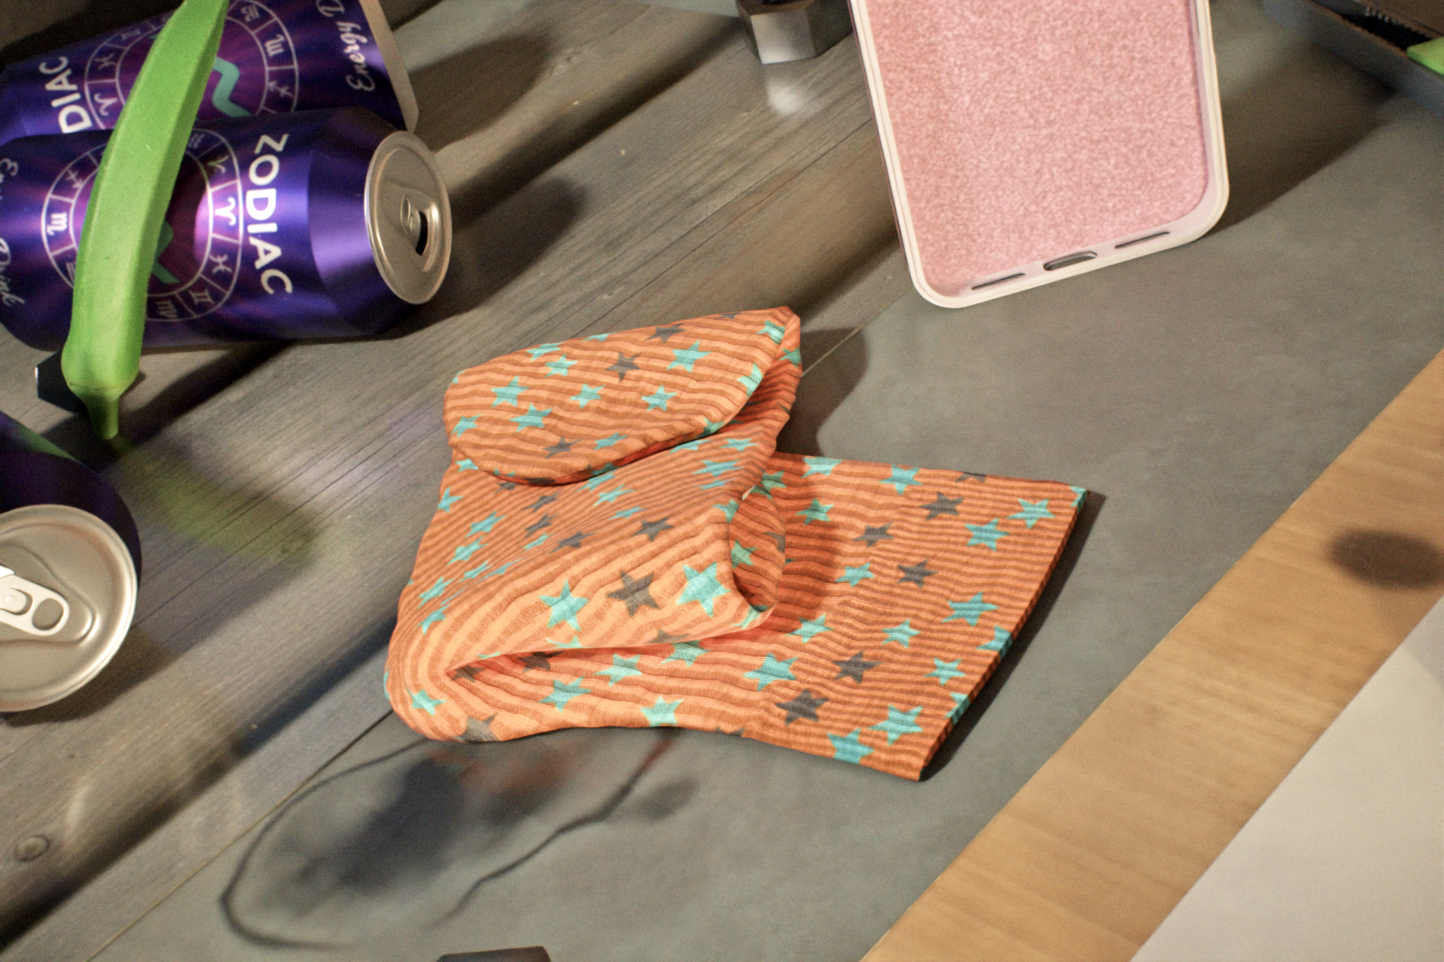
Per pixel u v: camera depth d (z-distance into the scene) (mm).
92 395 514
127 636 452
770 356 443
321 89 593
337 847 378
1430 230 454
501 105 642
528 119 628
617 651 396
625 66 643
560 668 396
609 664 393
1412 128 491
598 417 446
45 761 422
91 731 427
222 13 525
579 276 536
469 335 525
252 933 366
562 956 343
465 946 350
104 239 501
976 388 449
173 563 472
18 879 394
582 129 612
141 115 502
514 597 385
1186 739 322
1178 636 341
